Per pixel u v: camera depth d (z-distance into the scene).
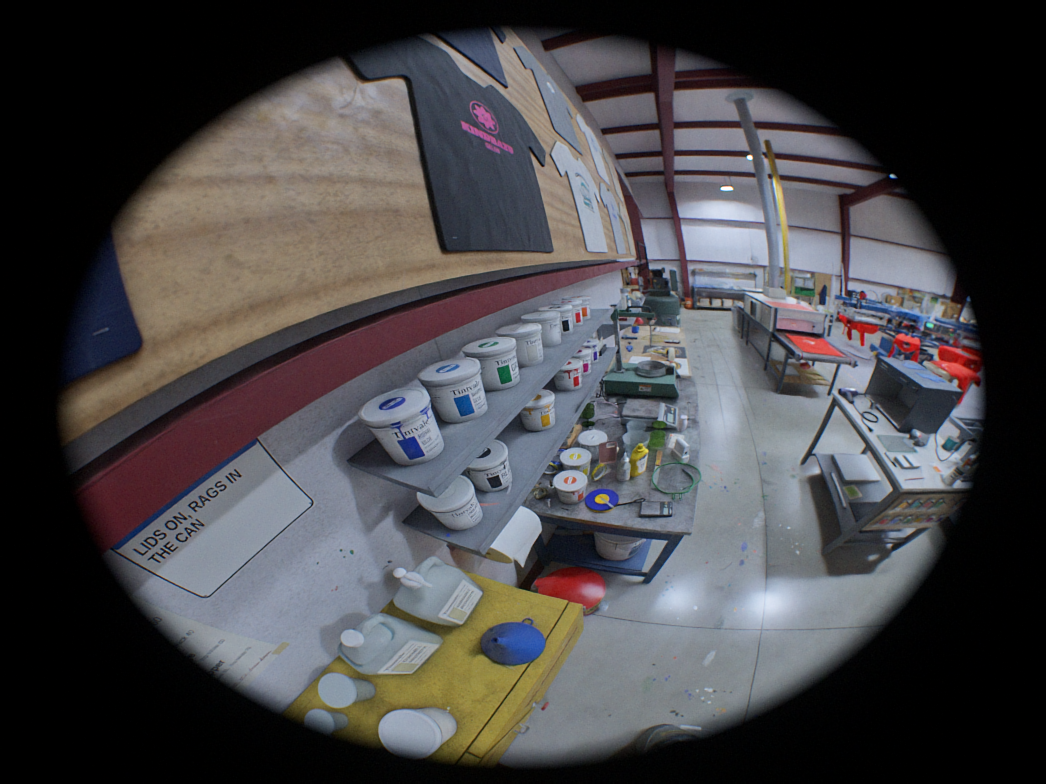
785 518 1.397
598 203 1.368
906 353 2.328
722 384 3.383
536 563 1.590
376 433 0.450
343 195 0.231
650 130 2.807
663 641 0.891
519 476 0.786
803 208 4.253
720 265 6.983
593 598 1.030
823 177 2.779
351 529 0.525
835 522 1.148
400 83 0.180
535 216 0.658
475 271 0.499
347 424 0.534
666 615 1.057
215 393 0.209
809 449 1.680
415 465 0.491
